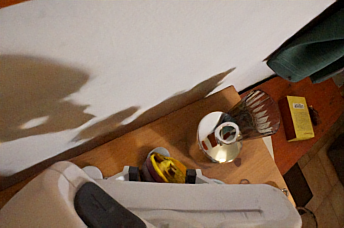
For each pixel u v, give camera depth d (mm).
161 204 161
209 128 395
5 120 163
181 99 476
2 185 354
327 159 1742
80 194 69
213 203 166
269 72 914
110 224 71
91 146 450
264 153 504
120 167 386
